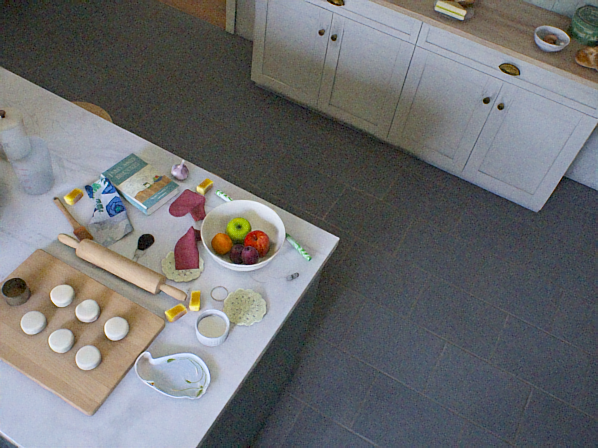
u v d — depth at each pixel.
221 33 4.020
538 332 2.782
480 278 2.946
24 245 1.717
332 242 1.838
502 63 2.738
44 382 1.448
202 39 3.956
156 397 1.476
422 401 2.509
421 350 2.661
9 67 3.584
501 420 2.491
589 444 2.463
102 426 1.418
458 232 3.120
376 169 3.352
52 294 1.574
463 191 3.312
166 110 3.484
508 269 2.999
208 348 1.573
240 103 3.589
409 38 2.896
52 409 1.431
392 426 2.428
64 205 1.823
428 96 3.066
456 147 3.186
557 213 3.279
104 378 1.470
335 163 3.349
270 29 3.296
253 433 2.268
